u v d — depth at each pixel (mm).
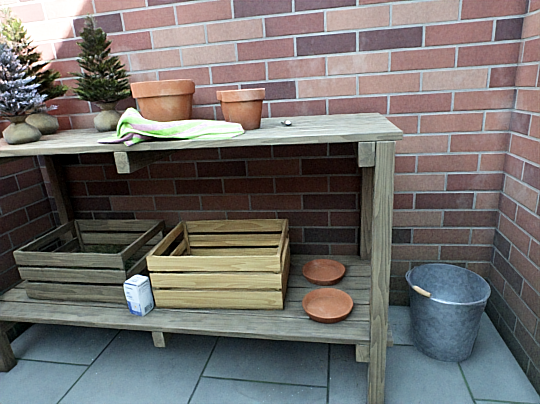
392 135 799
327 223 1473
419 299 1196
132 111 921
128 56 1391
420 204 1379
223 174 1483
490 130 1250
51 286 1260
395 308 1523
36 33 1425
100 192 1617
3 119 1450
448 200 1355
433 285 1372
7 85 1074
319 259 1394
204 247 1614
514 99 1194
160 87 942
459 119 1256
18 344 1460
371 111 1300
